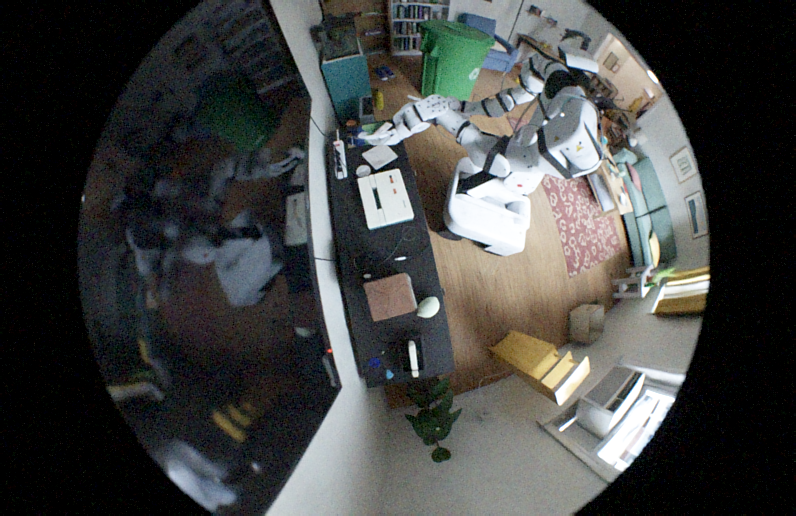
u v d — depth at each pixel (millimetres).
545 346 779
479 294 1288
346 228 847
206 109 97
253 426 101
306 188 414
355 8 969
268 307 207
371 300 590
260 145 223
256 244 208
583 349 960
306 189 414
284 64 262
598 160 231
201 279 111
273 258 243
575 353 985
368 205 800
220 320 123
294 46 457
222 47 68
